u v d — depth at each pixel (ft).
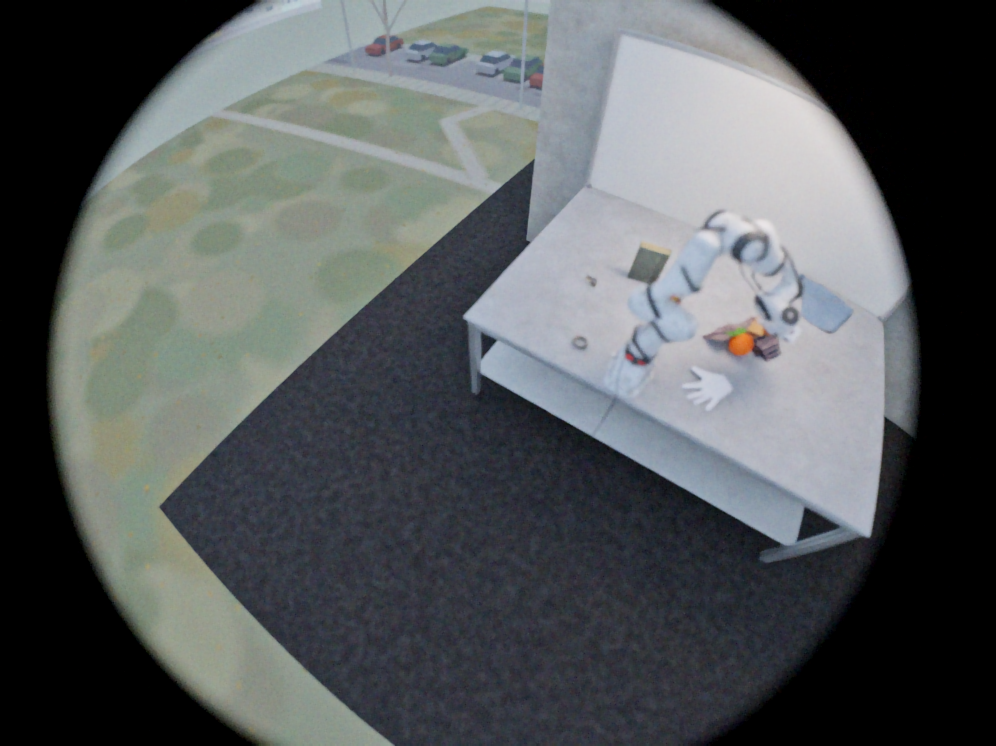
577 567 6.004
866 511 3.981
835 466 4.326
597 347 5.324
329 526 6.343
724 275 6.136
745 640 5.288
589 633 5.478
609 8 5.293
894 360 6.373
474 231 10.500
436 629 5.528
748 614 5.499
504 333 5.461
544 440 7.189
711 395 4.834
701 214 6.576
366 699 4.982
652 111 5.784
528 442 7.168
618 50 5.357
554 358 5.225
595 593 5.787
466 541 6.233
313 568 5.972
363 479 6.791
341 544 6.189
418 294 9.220
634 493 6.641
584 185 8.092
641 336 4.480
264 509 6.471
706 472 6.005
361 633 5.475
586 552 6.126
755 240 3.298
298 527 6.322
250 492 6.628
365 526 6.353
